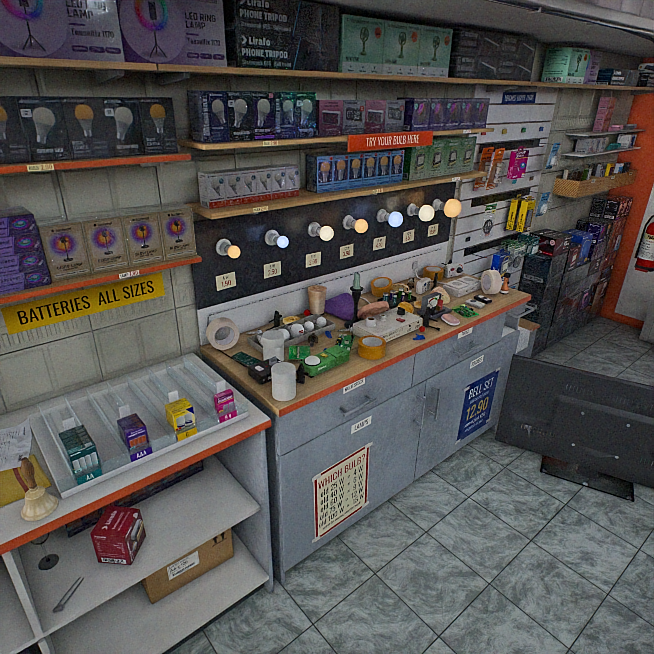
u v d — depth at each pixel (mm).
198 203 1690
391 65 1840
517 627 1821
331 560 2070
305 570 2025
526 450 2729
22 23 1097
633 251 4055
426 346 1988
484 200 2858
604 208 3877
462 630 1808
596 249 3792
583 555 2111
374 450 2033
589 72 2963
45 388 1597
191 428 1419
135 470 1319
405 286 2465
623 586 1980
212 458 1971
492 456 2680
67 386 1645
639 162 3846
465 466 2605
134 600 1784
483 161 2650
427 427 2268
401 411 2065
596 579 2007
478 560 2081
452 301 2375
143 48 1269
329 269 2233
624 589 1968
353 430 1880
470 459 2655
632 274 4109
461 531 2217
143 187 1577
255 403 1680
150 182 1586
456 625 1825
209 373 1777
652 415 2272
